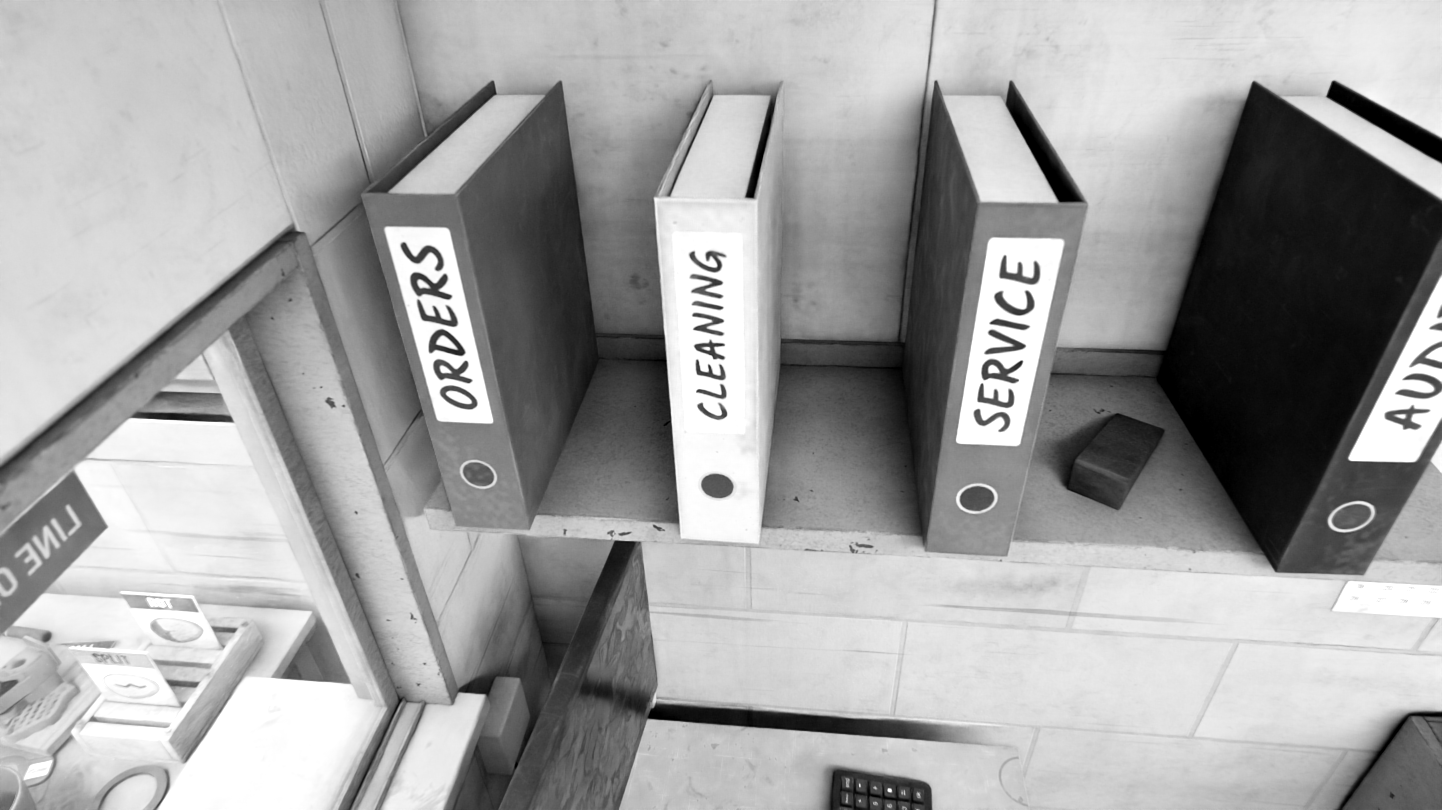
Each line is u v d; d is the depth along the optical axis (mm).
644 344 972
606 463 834
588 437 869
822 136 823
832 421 879
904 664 1260
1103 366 926
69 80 452
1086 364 927
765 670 1302
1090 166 813
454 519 762
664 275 598
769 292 720
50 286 445
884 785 1150
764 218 626
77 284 461
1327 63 740
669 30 782
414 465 866
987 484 674
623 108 828
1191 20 732
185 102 535
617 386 942
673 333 625
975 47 763
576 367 892
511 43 803
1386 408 597
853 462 824
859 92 796
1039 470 807
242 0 584
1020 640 1204
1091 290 886
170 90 522
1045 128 797
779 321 902
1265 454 712
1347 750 1267
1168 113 778
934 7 750
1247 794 1355
